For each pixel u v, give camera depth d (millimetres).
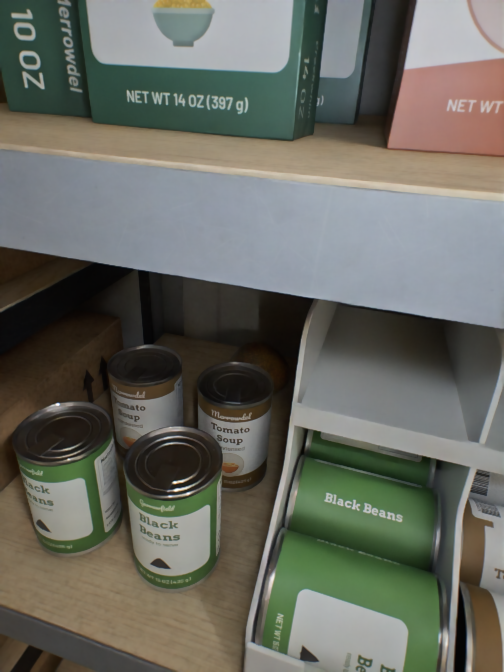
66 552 397
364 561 311
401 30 502
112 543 413
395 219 145
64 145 181
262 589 318
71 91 299
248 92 235
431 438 297
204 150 191
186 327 767
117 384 449
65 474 355
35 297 469
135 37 242
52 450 362
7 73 300
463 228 140
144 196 167
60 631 350
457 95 210
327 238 154
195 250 170
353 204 146
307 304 682
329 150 212
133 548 385
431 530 334
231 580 388
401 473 396
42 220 185
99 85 260
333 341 448
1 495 455
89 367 652
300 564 304
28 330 468
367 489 357
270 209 155
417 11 199
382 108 540
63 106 304
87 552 402
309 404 344
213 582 386
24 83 302
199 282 720
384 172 161
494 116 210
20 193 182
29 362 591
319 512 350
